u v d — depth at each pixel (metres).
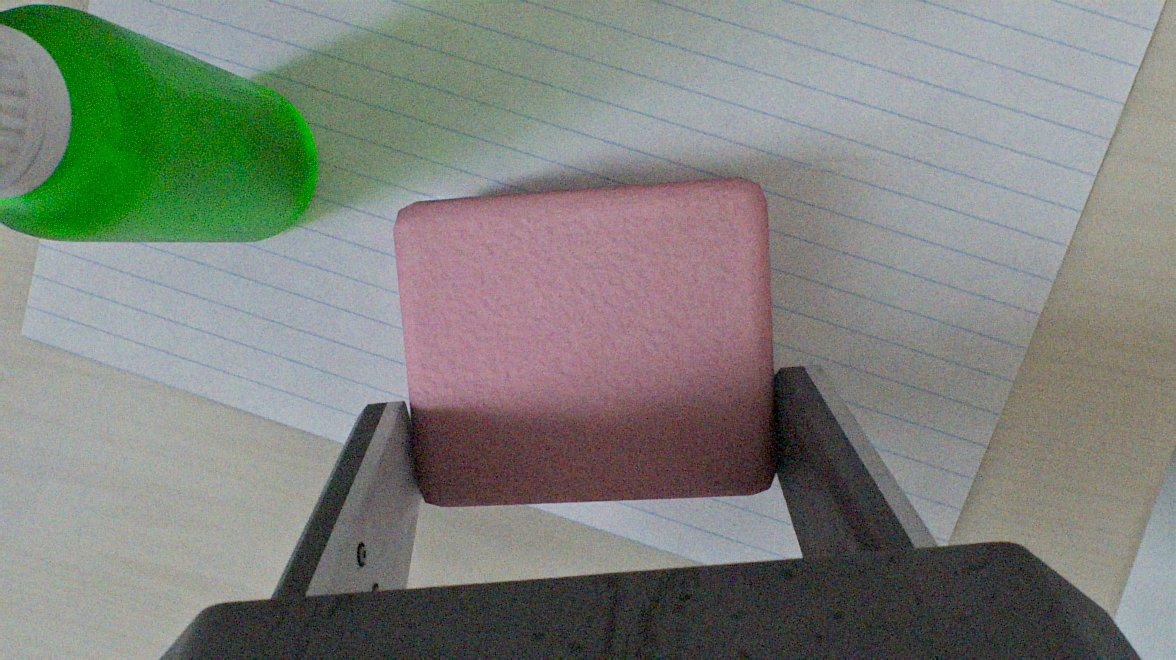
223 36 0.159
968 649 0.071
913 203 0.152
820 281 0.155
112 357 0.170
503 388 0.141
